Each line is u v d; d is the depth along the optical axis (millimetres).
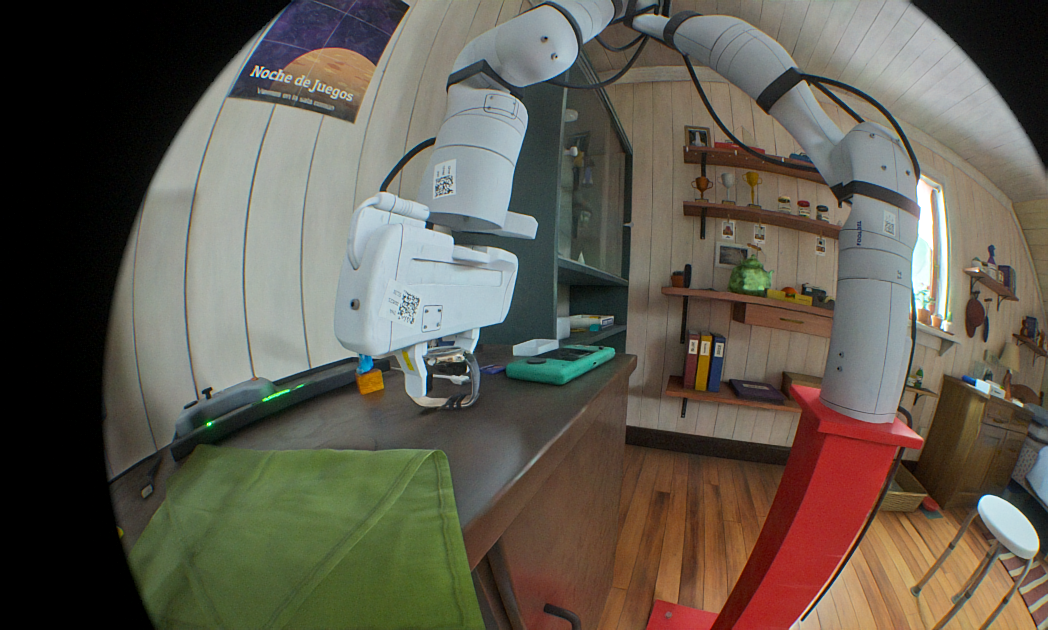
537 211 519
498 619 188
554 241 532
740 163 1019
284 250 237
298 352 310
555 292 576
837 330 239
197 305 106
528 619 201
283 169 168
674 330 1450
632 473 1422
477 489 135
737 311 1209
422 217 139
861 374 215
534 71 126
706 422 1552
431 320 170
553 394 280
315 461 122
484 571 170
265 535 64
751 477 1373
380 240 106
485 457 165
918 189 690
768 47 121
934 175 574
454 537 102
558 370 301
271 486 95
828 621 561
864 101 572
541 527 215
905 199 131
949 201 586
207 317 129
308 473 115
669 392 1257
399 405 236
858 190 159
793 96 162
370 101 246
